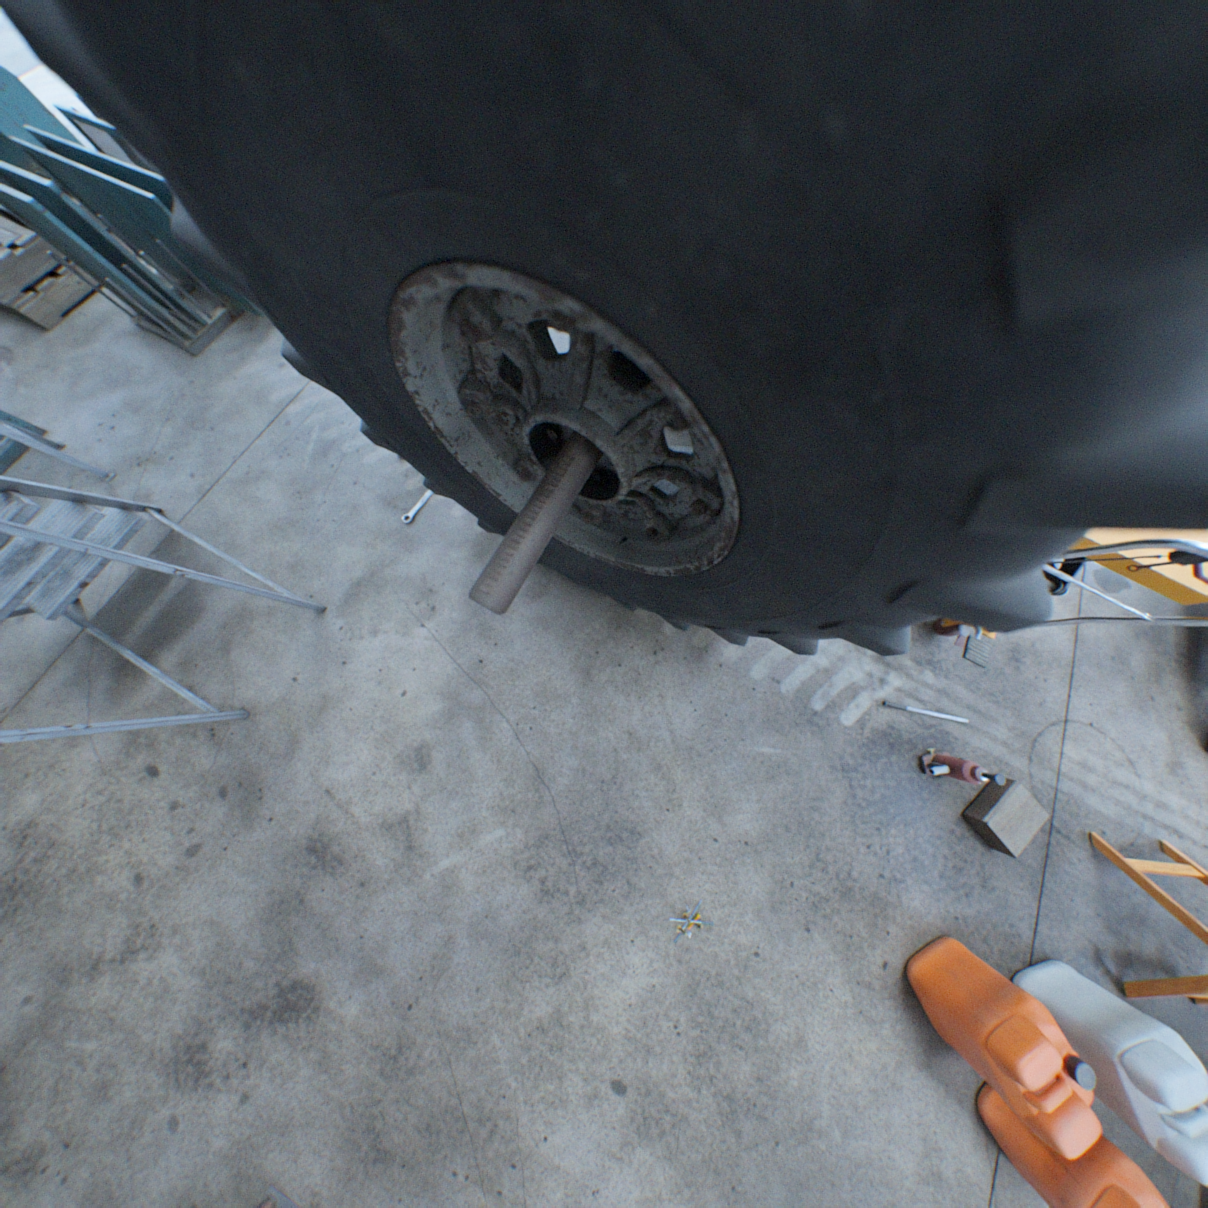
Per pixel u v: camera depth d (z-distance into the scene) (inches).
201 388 75.39
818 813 55.64
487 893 51.75
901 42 5.94
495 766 56.54
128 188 57.60
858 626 26.62
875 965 50.22
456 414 35.22
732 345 12.83
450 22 8.39
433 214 14.05
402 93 10.27
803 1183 43.57
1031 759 58.43
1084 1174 36.74
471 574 65.10
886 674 61.86
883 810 55.91
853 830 55.06
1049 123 5.98
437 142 11.22
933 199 7.31
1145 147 5.62
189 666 59.45
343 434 72.76
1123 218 6.29
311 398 75.13
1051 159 6.22
